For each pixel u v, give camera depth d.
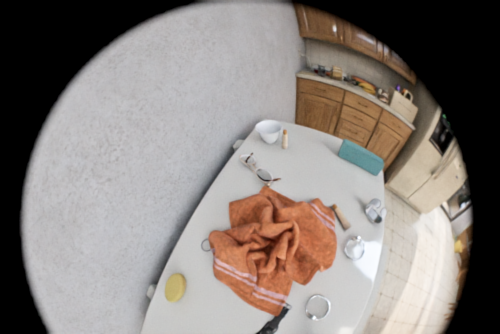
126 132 0.171
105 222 0.203
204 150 0.412
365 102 0.580
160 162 0.290
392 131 0.598
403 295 0.681
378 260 0.247
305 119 1.160
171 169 0.332
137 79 0.108
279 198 0.346
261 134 0.388
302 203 0.281
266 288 0.276
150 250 0.362
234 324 0.266
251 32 0.170
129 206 0.255
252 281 0.266
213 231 0.327
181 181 0.385
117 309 0.257
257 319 0.263
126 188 0.232
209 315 0.281
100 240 0.198
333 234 0.283
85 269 0.158
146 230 0.328
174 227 0.433
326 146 0.391
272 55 0.365
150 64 0.100
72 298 0.104
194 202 0.481
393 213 1.007
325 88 0.708
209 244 0.342
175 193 0.383
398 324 0.567
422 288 0.569
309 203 0.313
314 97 0.861
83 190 0.132
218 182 0.403
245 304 0.279
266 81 0.480
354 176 0.336
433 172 0.356
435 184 0.400
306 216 0.279
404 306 0.623
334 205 0.307
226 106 0.384
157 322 0.286
